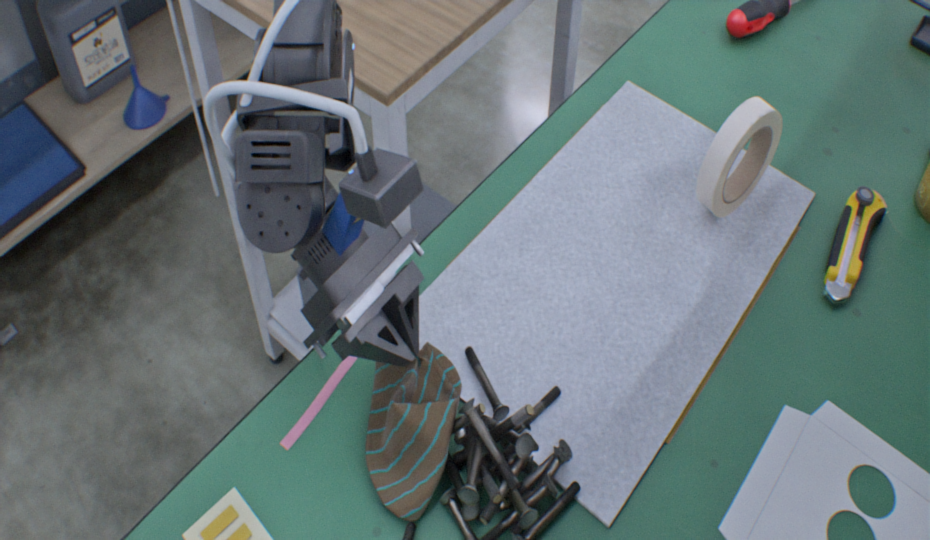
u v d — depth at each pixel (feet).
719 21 3.472
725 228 2.697
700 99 3.137
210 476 2.152
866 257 2.643
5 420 5.354
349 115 1.645
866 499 2.108
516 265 2.592
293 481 2.148
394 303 2.054
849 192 2.833
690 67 3.262
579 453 2.188
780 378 2.350
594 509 2.089
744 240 2.665
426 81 3.226
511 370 2.351
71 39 6.083
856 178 2.878
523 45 7.974
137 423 5.369
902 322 2.476
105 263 6.233
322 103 1.642
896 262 2.630
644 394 2.302
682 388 2.314
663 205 2.760
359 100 3.183
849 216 2.674
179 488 2.128
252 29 3.472
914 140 3.018
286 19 1.958
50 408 5.424
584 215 2.728
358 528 2.070
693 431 2.245
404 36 3.260
